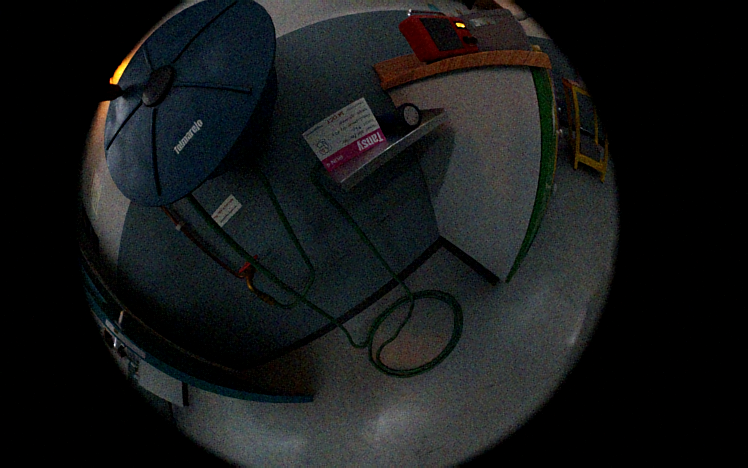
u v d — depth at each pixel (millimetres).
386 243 718
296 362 789
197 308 503
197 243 399
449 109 308
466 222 553
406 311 754
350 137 327
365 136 327
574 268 236
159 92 75
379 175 568
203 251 416
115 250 208
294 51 301
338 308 803
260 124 301
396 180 601
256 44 116
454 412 243
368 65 386
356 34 318
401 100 426
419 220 739
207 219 277
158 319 413
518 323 365
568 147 444
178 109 112
